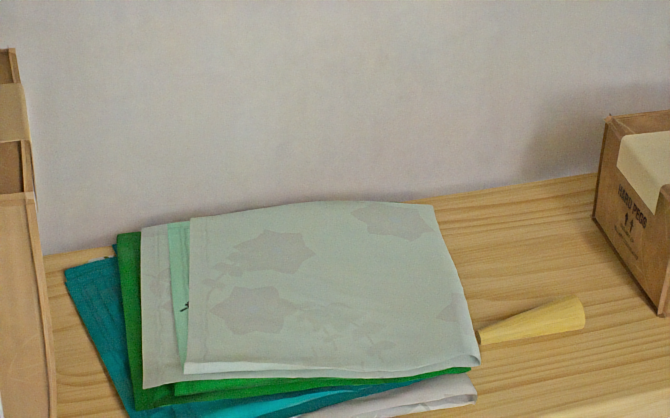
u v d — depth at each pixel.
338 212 0.763
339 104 0.780
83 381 0.661
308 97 0.770
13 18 0.685
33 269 0.549
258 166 0.785
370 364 0.653
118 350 0.675
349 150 0.800
